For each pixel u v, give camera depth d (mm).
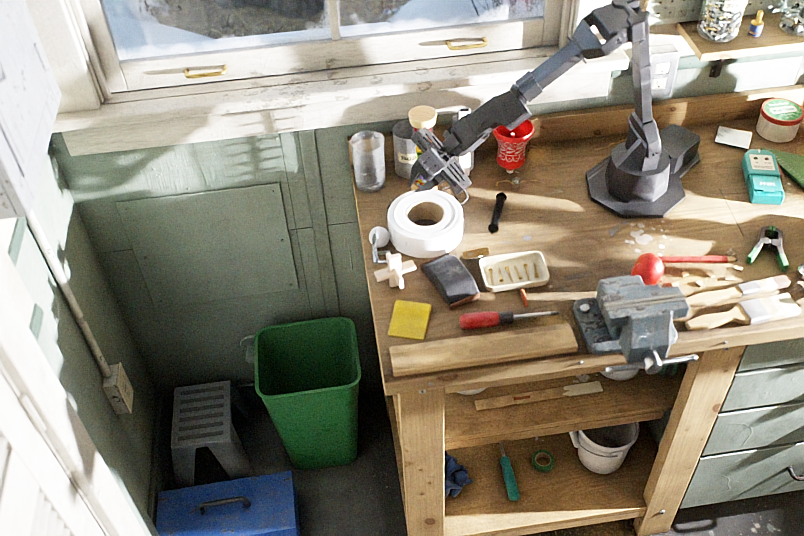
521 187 1830
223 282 2130
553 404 1886
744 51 1697
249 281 2141
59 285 1703
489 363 1494
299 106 1772
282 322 2282
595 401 1889
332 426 2207
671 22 1753
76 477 1460
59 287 1717
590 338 1510
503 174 1863
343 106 1788
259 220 1998
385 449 2421
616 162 1742
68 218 1830
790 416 1870
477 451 2222
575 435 2093
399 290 1626
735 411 1828
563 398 1897
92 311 1917
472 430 1845
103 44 1661
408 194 1743
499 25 1763
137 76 1723
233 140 1829
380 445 2431
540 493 2130
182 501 2185
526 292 1612
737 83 1924
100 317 1972
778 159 1857
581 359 1508
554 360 1499
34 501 1287
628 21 1468
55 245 1725
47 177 1729
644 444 2221
